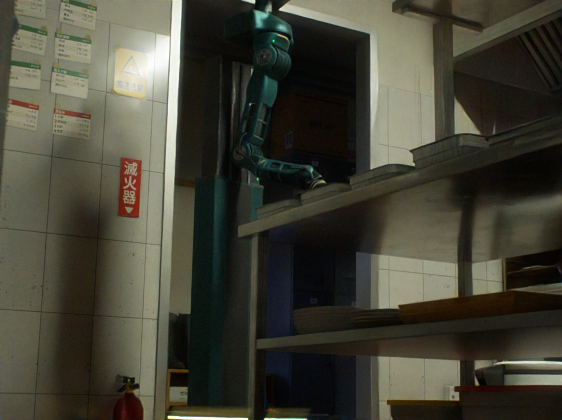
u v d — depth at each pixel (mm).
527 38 4930
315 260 5628
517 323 1801
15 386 3359
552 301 1899
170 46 3907
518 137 1873
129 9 3846
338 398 5549
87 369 3504
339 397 5554
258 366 2644
